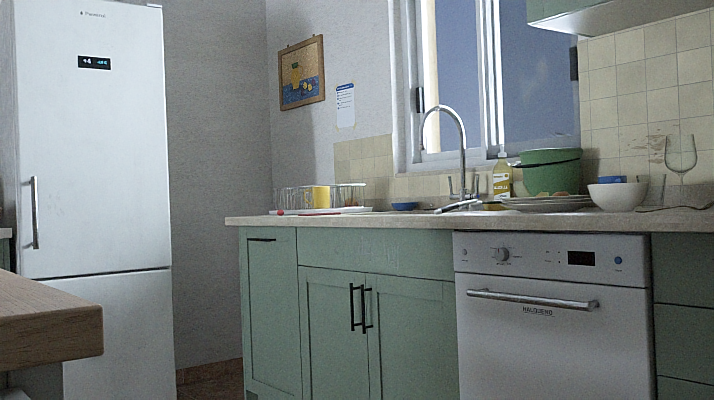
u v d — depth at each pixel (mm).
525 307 1709
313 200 2750
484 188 2591
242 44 3863
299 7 3659
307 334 2603
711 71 1885
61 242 2606
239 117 3838
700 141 1916
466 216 1812
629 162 2096
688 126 1942
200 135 3689
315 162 3574
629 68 2087
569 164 2091
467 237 1862
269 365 2876
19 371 578
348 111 3315
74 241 2636
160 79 2867
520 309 1723
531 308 1694
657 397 1480
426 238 2032
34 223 2495
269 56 3945
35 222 2496
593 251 1540
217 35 3768
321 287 2527
